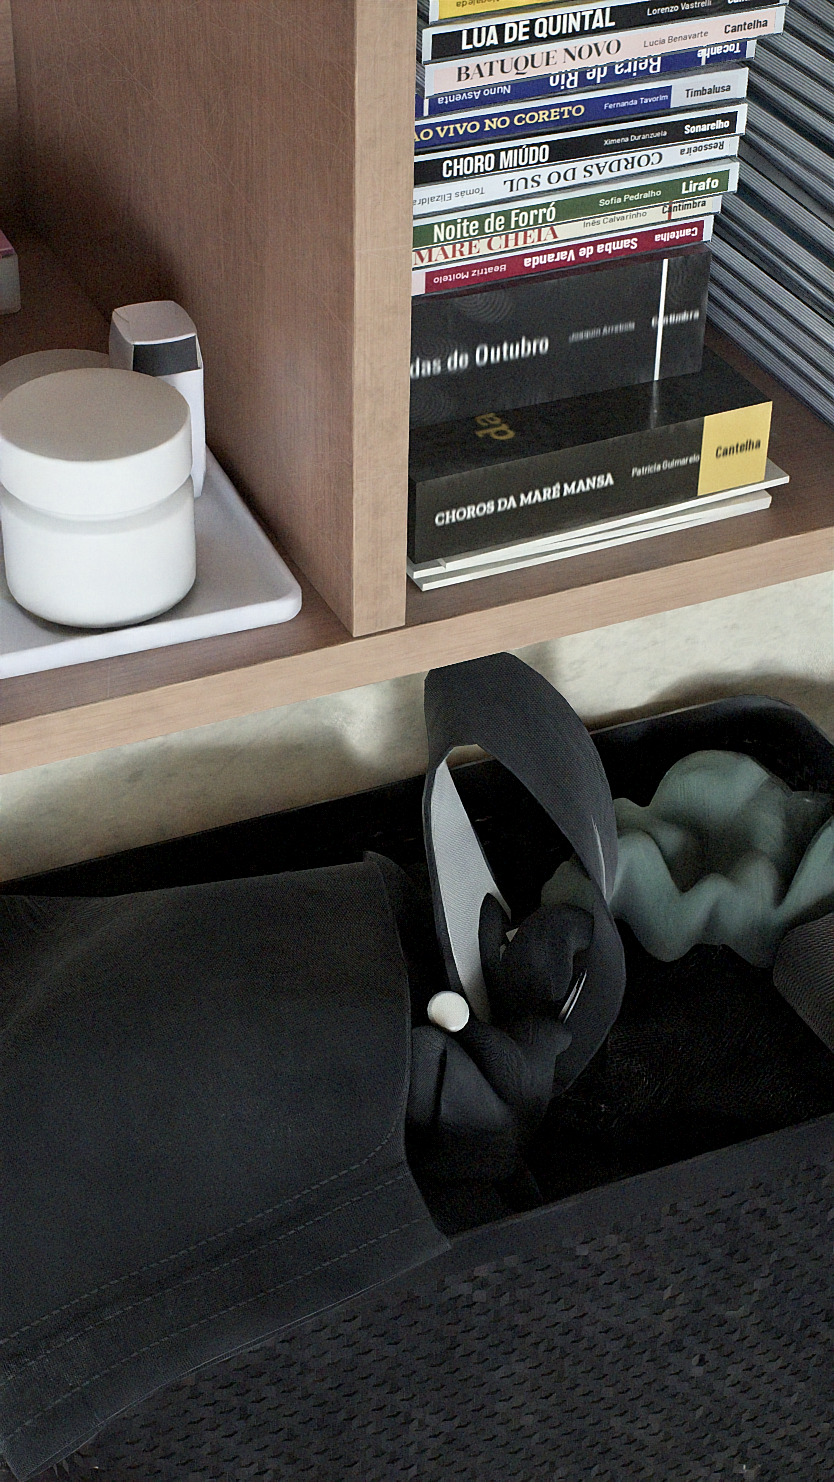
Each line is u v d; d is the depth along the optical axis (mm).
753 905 1267
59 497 797
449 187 812
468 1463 1167
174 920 1129
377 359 779
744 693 1406
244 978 1098
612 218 851
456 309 840
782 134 936
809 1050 1301
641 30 804
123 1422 1050
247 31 793
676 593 879
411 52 728
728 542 883
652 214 857
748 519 895
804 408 958
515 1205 1199
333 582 838
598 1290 1134
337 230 764
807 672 1417
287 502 860
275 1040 1069
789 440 939
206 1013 1079
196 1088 1058
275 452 859
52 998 1095
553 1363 1151
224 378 889
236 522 880
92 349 983
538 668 1333
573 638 1332
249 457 885
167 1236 1039
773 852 1295
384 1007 1083
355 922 1147
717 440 877
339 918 1147
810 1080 1283
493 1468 1176
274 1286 1031
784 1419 1254
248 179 822
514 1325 1123
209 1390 1059
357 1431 1119
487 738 1141
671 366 888
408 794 1321
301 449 836
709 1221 1136
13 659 806
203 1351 1008
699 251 868
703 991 1328
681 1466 1243
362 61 723
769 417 882
